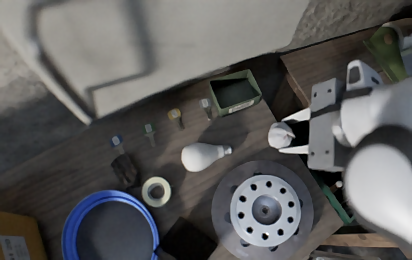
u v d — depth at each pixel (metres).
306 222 0.511
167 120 0.467
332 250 1.338
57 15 0.107
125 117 0.422
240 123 0.548
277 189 0.485
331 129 0.379
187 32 0.219
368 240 0.804
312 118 0.409
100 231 0.322
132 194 0.381
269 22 0.299
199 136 0.491
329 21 0.695
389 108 0.315
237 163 0.511
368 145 0.223
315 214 0.549
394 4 0.856
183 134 0.475
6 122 0.210
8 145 0.233
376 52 0.853
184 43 0.229
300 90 0.663
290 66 0.673
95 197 0.330
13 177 0.259
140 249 0.350
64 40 0.124
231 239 0.426
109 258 0.314
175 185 0.430
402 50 0.827
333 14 0.672
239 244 0.429
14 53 0.169
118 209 0.355
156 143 0.439
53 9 0.102
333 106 0.377
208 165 0.453
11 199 0.246
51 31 0.111
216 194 0.448
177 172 0.442
